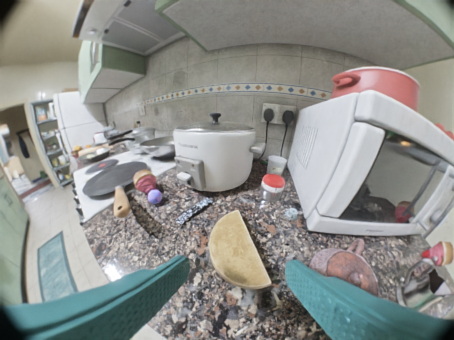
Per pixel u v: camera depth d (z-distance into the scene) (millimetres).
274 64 350
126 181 272
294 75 345
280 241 166
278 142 492
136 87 621
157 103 621
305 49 277
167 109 615
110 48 258
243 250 130
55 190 804
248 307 77
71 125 580
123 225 157
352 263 72
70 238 422
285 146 488
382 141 76
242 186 327
